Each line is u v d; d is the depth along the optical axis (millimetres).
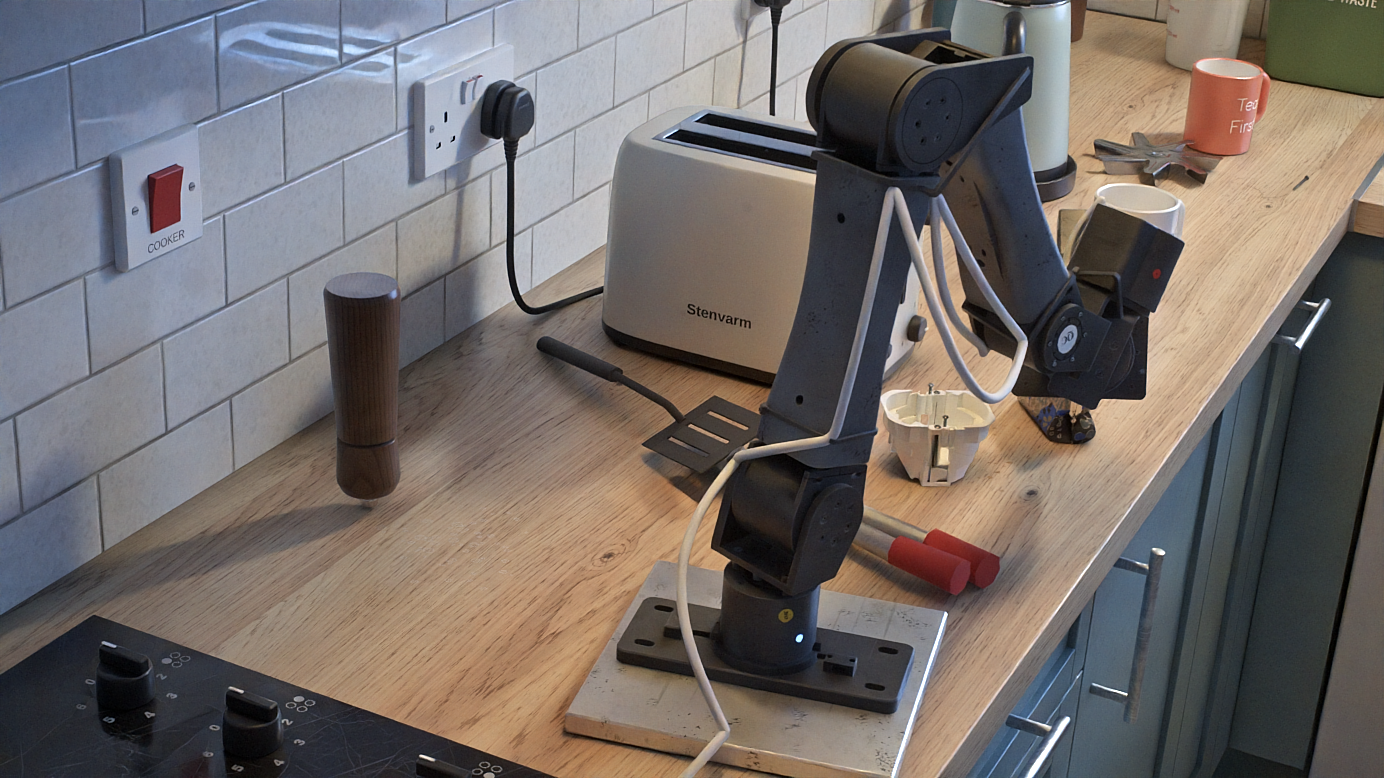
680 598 1342
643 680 1412
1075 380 1553
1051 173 2353
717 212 1832
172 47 1493
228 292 1617
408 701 1403
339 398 1584
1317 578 2628
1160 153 2466
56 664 1410
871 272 1309
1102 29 3016
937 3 2693
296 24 1615
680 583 1344
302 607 1502
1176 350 1996
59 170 1419
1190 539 2205
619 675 1416
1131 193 2125
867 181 1310
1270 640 2686
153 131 1496
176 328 1571
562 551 1593
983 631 1521
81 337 1479
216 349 1621
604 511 1653
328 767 1322
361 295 1547
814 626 1417
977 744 1431
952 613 1541
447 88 1810
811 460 1358
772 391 1384
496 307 1994
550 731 1380
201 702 1379
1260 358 2331
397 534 1603
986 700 1440
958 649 1497
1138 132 2532
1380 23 2735
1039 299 1458
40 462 1471
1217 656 2546
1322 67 2792
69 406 1484
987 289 1391
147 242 1504
